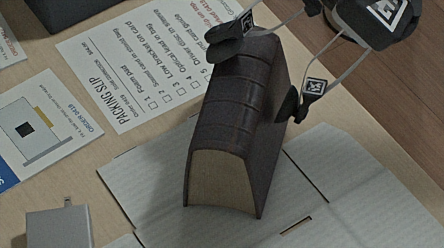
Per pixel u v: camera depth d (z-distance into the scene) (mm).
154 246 1002
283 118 998
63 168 1057
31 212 991
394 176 1049
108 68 1132
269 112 1007
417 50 2144
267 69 1001
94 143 1075
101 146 1073
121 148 1072
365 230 1013
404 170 1057
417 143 2010
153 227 1014
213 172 973
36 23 1170
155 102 1105
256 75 990
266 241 1006
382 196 1035
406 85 2092
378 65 2121
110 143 1075
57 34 1160
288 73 1067
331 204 1030
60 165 1059
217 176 978
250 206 1008
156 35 1159
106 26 1167
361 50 2144
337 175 1050
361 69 2115
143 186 1041
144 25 1168
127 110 1099
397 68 2117
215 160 958
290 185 1043
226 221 1018
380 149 1072
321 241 1006
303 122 1091
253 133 959
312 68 1133
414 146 2006
